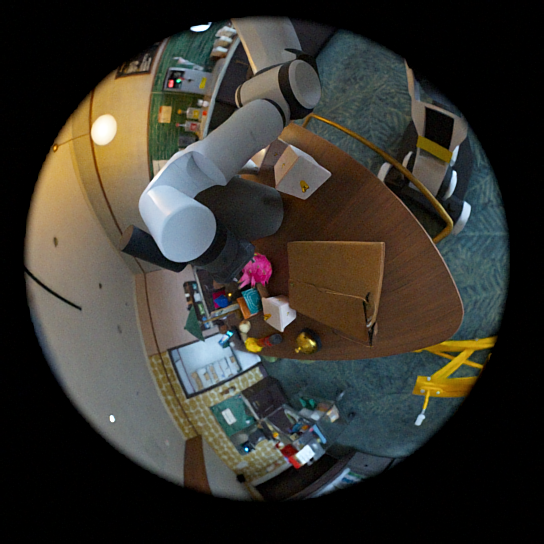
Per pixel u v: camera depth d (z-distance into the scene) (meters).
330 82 0.672
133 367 1.519
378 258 0.191
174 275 3.633
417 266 0.159
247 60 0.534
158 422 1.136
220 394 2.459
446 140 0.113
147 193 0.132
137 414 0.838
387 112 0.493
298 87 0.100
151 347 2.405
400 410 0.592
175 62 0.433
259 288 0.532
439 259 0.127
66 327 0.469
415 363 0.615
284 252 0.434
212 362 5.490
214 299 0.994
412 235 0.160
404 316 0.181
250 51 0.075
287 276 0.443
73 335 0.535
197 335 0.688
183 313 3.217
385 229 0.197
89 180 0.908
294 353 0.484
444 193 0.214
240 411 2.341
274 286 0.514
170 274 3.592
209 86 0.713
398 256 0.185
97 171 0.914
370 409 0.891
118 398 0.723
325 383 1.488
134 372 1.466
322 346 0.361
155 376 2.077
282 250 0.440
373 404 0.874
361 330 0.222
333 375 1.365
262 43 0.058
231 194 0.295
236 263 0.293
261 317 0.656
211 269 0.226
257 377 3.033
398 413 0.597
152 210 0.111
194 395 2.207
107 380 0.740
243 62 0.543
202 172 0.173
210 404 2.221
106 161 0.930
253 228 0.358
